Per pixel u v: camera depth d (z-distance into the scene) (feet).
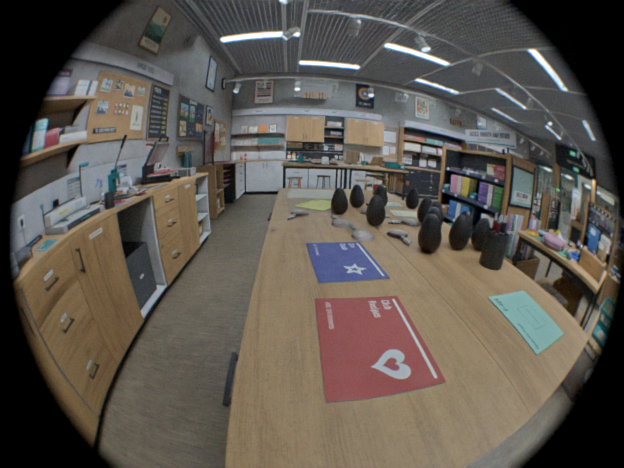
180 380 3.499
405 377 0.823
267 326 1.136
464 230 2.049
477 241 2.083
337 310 1.273
